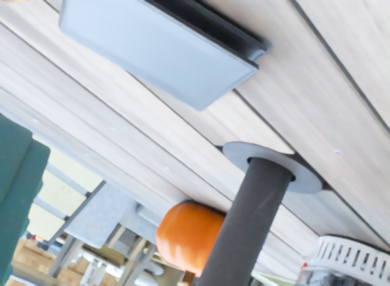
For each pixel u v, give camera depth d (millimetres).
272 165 444
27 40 441
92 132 626
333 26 246
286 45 278
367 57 256
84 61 427
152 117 480
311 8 241
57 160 1424
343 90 294
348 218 497
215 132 443
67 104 562
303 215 554
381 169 367
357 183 409
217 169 540
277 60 296
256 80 328
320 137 363
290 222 604
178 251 683
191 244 675
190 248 675
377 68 261
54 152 1403
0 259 53
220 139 453
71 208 1558
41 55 460
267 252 830
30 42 442
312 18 248
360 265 531
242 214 432
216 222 689
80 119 597
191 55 292
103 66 419
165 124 482
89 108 540
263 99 348
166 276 4217
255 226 428
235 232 427
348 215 489
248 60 276
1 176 63
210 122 427
